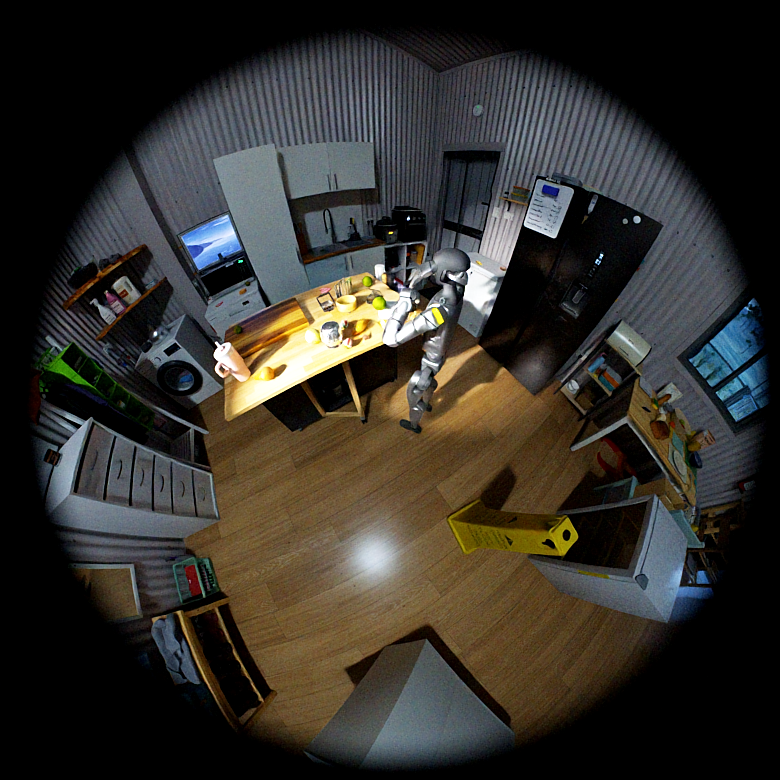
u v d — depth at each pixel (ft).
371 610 2.852
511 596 2.870
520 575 3.127
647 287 2.505
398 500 4.272
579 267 2.843
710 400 1.645
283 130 2.551
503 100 1.965
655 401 2.849
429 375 3.368
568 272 3.120
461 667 1.988
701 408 1.927
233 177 2.394
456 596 3.009
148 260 2.802
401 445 5.045
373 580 3.244
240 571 2.972
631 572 1.068
